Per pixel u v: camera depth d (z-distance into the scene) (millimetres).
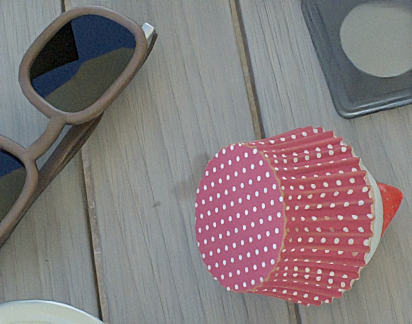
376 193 350
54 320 312
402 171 401
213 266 354
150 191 399
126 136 407
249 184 337
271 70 418
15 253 389
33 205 396
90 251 391
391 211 367
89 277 386
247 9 429
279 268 327
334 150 343
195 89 415
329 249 331
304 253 329
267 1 431
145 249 390
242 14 429
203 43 423
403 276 385
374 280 385
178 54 421
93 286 385
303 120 410
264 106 412
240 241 341
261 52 421
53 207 396
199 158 404
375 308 381
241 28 439
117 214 395
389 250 389
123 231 392
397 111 411
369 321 379
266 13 428
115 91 386
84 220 394
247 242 338
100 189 399
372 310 380
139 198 397
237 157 343
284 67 419
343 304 381
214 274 354
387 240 391
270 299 382
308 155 338
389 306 381
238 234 342
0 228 365
